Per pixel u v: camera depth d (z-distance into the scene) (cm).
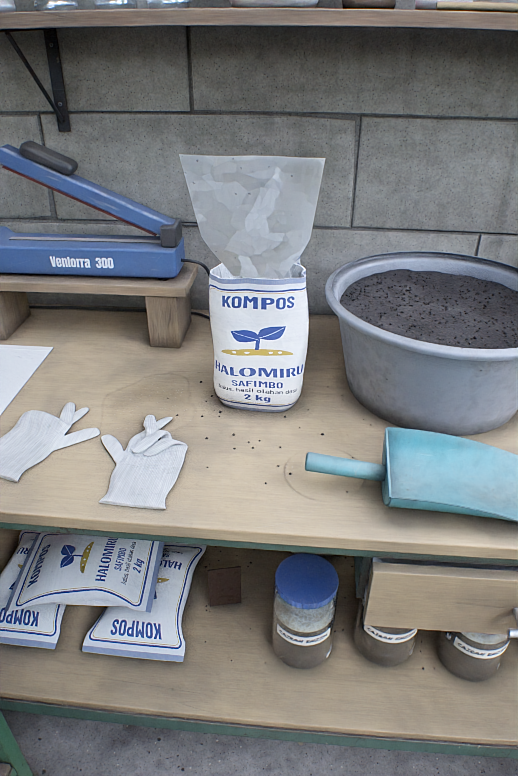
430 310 94.3
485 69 97.7
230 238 75.4
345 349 94.8
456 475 79.9
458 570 75.9
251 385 91.4
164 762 122.1
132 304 129.1
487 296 99.3
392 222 113.8
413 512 75.8
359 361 90.2
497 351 76.0
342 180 110.4
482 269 104.9
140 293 106.7
